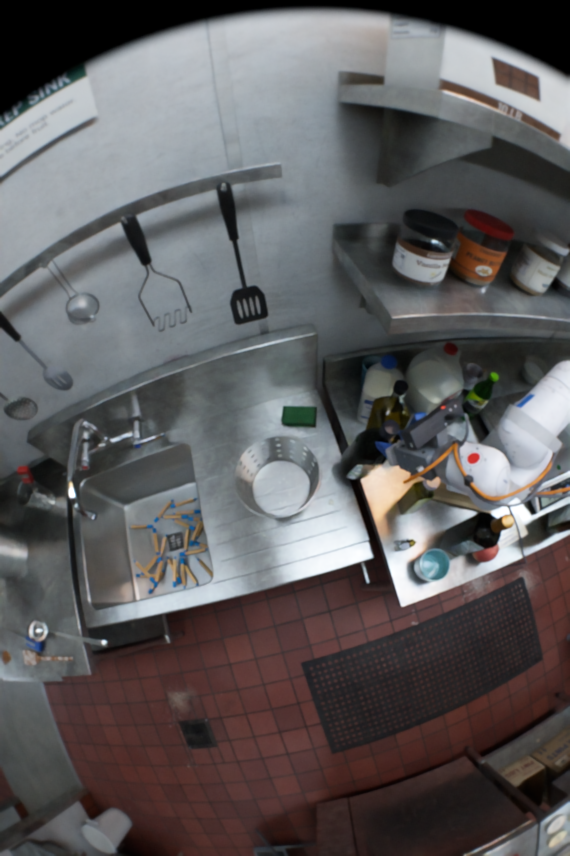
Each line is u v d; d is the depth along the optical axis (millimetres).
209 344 705
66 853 531
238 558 824
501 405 877
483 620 1622
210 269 493
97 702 1485
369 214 436
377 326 800
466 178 328
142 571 1063
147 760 1395
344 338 824
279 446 834
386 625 1636
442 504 858
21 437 687
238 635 1627
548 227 418
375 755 1435
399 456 536
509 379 980
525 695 1486
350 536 837
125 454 907
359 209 422
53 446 737
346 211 424
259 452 829
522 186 312
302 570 815
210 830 1258
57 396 632
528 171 262
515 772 1059
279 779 1396
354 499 863
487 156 256
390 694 1530
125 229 285
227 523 846
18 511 862
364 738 1463
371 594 1680
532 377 938
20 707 1405
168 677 1554
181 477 1130
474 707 1490
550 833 499
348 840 883
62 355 525
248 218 400
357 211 427
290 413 915
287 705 1526
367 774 1401
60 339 482
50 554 822
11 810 871
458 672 1549
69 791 1146
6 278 244
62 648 744
